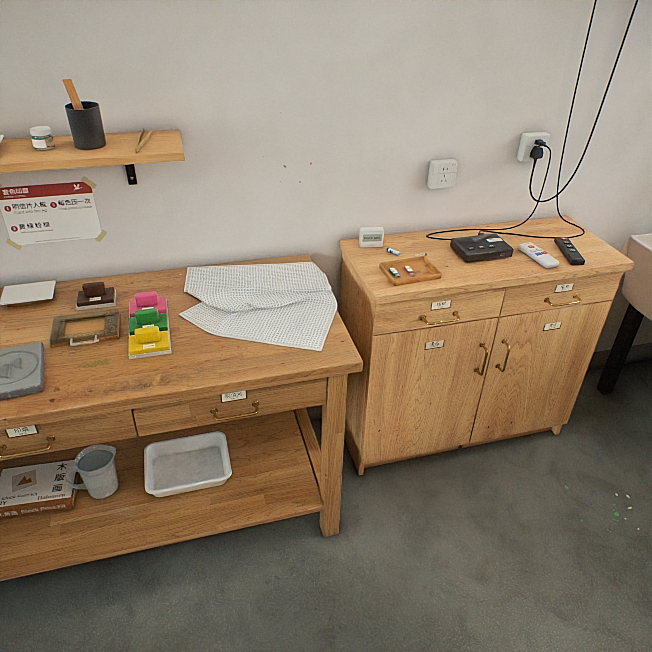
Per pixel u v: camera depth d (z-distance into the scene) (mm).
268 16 1509
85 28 1416
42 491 1825
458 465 2236
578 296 1918
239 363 1461
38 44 1408
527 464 2248
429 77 1718
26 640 1662
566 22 1735
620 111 1965
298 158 1752
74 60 1448
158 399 1371
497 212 2068
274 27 1528
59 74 1457
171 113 1581
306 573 1852
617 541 1976
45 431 1393
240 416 1484
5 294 1655
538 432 2391
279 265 1871
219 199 1759
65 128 1531
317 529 1987
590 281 1893
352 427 2175
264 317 1625
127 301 1682
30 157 1396
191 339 1539
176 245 1807
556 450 2312
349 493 2115
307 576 1844
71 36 1417
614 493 2143
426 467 2224
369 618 1738
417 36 1641
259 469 1981
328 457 1728
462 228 2045
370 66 1653
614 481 2189
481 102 1809
